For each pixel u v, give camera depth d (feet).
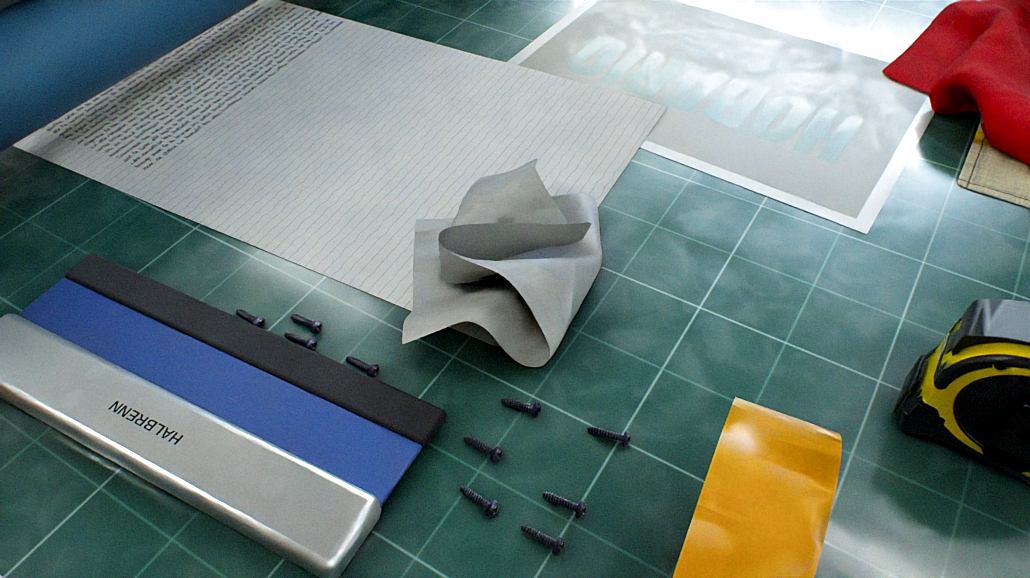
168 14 1.862
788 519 0.802
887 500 1.199
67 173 1.785
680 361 1.388
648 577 1.125
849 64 2.027
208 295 1.519
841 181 1.710
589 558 1.146
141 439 1.240
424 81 2.013
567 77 2.011
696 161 1.769
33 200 1.723
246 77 2.041
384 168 1.773
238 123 1.902
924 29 2.145
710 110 1.900
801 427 0.913
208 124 1.902
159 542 1.176
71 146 1.851
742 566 0.790
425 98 1.960
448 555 1.154
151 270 1.568
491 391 1.352
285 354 1.372
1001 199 1.663
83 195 1.731
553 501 1.200
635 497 1.211
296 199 1.706
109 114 1.938
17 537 1.186
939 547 1.147
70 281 1.510
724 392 1.341
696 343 1.415
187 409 1.277
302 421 1.282
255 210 1.683
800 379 1.357
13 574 1.147
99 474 1.257
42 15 1.669
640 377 1.366
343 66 2.069
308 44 2.148
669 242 1.595
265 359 1.365
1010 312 1.123
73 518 1.205
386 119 1.902
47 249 1.615
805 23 2.179
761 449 0.860
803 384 1.349
